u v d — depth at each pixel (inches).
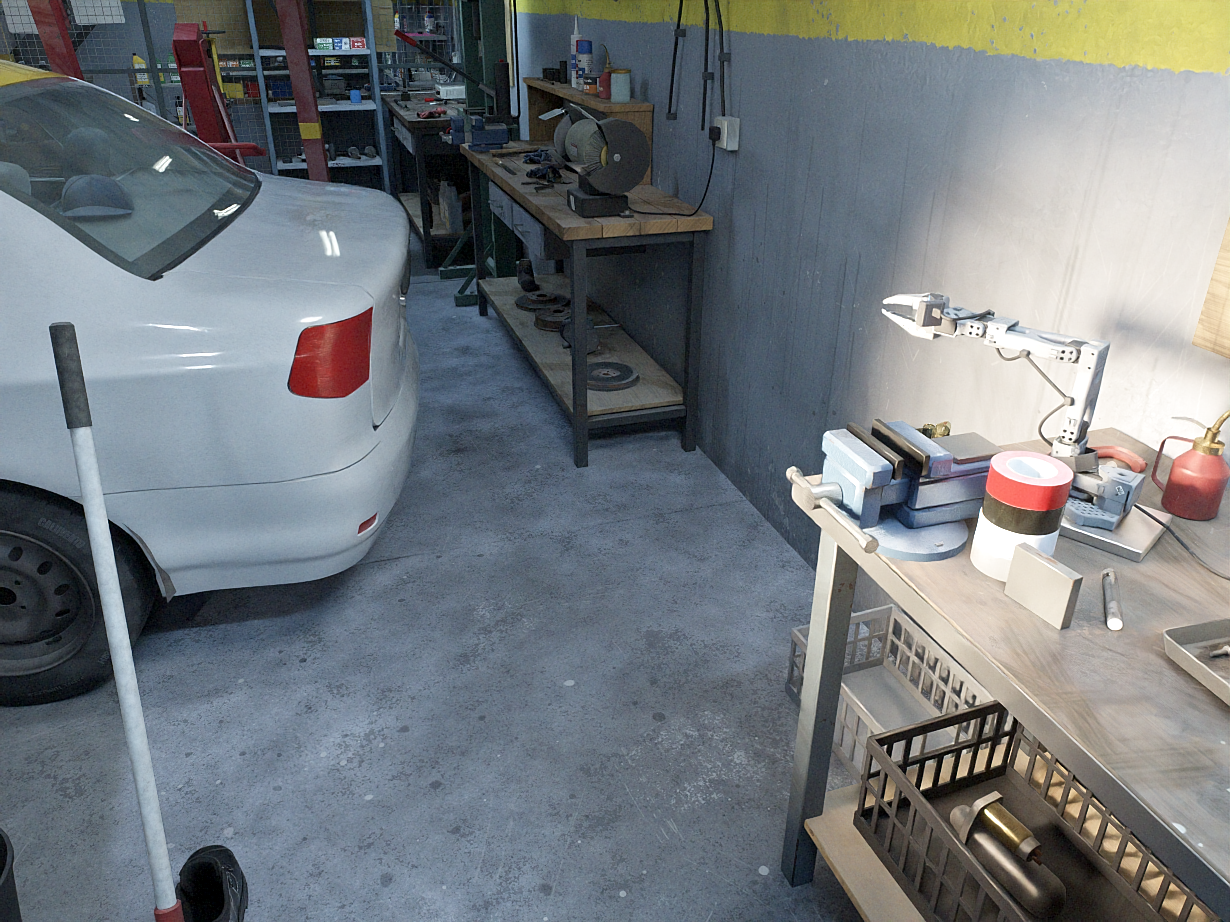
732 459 132.16
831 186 97.57
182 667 96.75
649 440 146.15
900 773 62.52
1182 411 61.03
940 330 55.48
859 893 64.16
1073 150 66.57
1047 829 68.84
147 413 79.50
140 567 88.96
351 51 251.43
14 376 75.75
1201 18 55.98
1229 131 55.29
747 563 114.78
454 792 81.80
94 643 89.20
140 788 59.37
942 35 78.01
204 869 66.03
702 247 128.54
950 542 50.93
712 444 138.45
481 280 197.23
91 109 122.43
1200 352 59.17
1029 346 52.51
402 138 242.17
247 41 259.94
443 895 72.48
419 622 103.80
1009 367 75.92
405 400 104.51
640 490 131.48
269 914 70.93
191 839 77.16
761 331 117.81
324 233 99.18
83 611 89.52
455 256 247.03
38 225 76.41
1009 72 71.39
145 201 109.33
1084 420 53.30
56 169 187.22
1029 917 62.28
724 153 120.80
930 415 86.87
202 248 88.29
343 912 71.11
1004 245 74.51
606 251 140.34
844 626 62.17
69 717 90.04
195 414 80.52
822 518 56.43
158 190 114.49
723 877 74.05
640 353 157.78
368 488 91.80
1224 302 56.20
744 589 109.78
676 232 126.57
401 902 71.91
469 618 104.50
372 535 96.87
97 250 79.32
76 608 89.75
